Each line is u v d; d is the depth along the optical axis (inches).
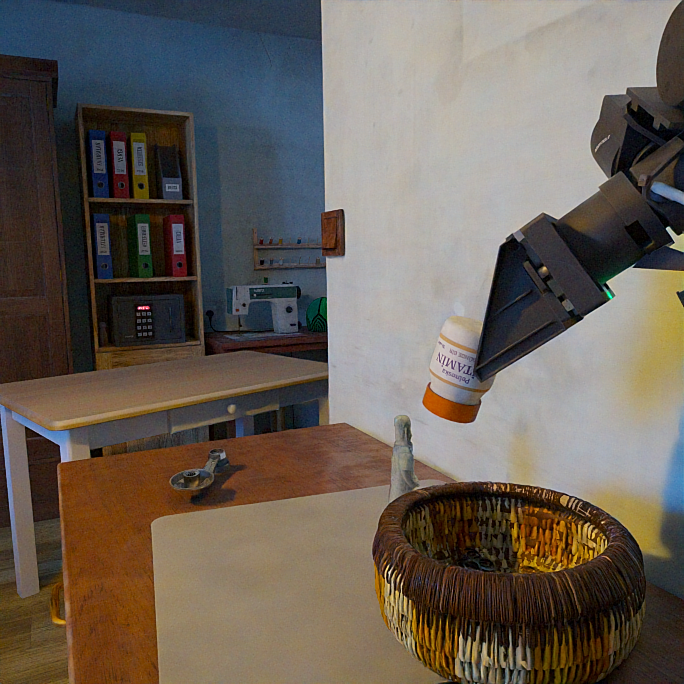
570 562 20.89
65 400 72.05
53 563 93.91
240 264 142.20
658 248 15.96
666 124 14.35
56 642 74.27
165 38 129.70
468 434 31.55
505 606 15.10
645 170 15.60
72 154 124.73
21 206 102.41
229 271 141.29
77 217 126.47
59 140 123.45
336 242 43.18
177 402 71.31
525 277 17.09
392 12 35.10
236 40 136.00
